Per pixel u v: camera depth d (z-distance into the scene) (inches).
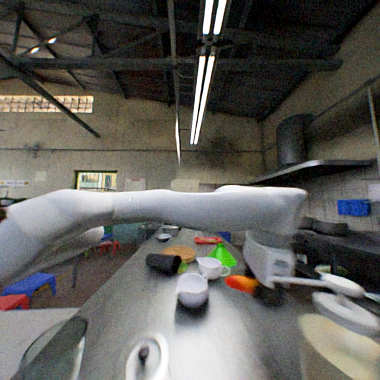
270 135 106.53
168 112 119.69
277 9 54.89
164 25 62.98
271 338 9.92
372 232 42.67
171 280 17.22
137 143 116.42
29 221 4.93
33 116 120.18
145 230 105.88
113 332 10.21
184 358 8.56
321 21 55.76
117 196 8.27
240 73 82.99
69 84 123.02
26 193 111.88
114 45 81.28
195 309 12.54
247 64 58.69
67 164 114.62
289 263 7.95
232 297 14.23
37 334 13.47
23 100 126.30
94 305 12.85
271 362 8.41
